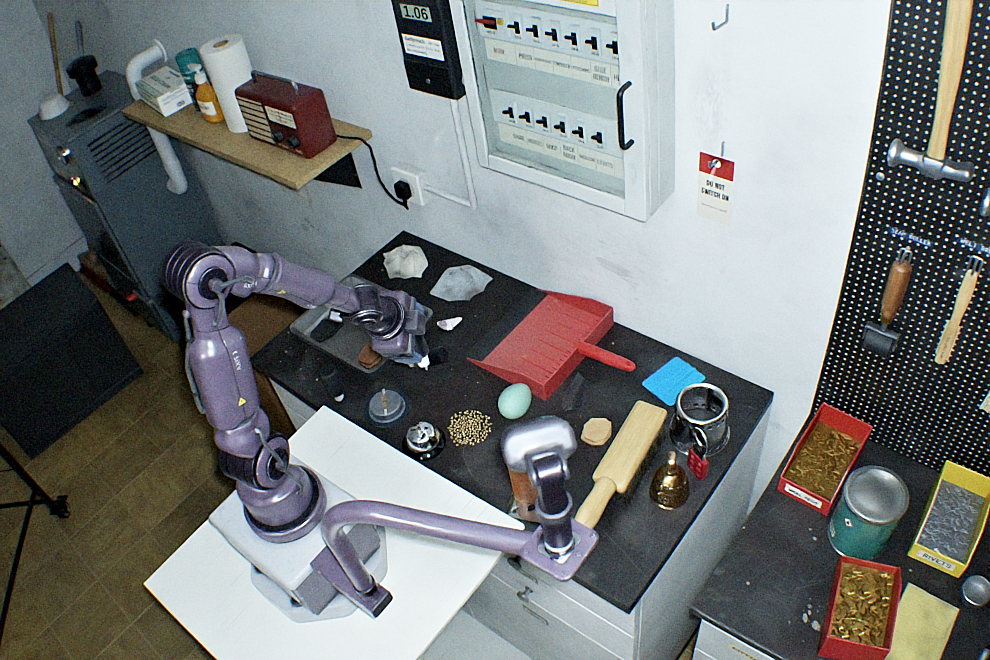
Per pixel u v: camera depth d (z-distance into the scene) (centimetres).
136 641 208.1
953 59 76.3
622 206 123.5
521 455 66.3
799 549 115.6
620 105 106.1
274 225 250.7
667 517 124.4
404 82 157.0
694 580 150.2
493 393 149.9
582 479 132.5
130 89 225.0
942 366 106.8
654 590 123.0
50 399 264.9
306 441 144.8
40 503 235.6
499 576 154.0
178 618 119.8
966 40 74.5
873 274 106.4
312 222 229.4
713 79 108.1
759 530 119.5
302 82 183.1
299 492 105.7
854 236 104.7
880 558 111.3
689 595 153.1
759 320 132.9
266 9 172.8
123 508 246.0
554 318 161.6
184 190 253.6
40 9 283.1
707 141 116.2
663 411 132.3
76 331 262.8
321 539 108.3
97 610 217.1
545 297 166.6
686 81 111.6
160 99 199.5
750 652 109.7
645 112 108.7
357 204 203.7
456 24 121.4
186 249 84.4
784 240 118.0
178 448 262.8
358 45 159.0
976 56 76.0
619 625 127.5
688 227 130.7
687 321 146.2
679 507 125.3
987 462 110.6
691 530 126.8
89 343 269.4
